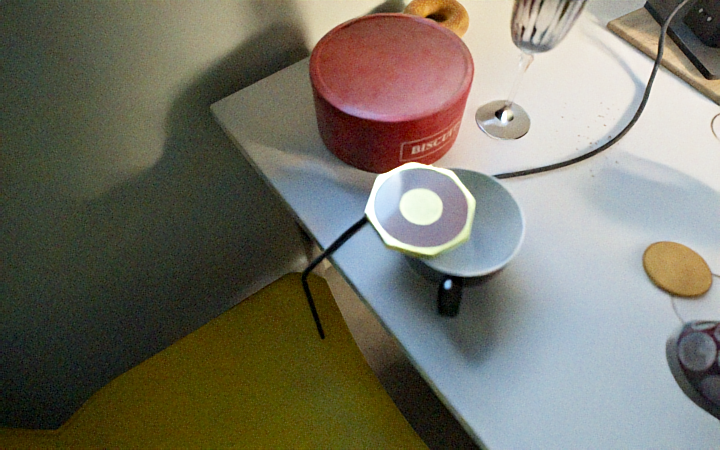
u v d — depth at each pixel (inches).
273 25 22.61
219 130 25.30
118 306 30.78
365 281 17.22
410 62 18.80
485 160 20.43
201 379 25.40
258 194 32.04
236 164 28.26
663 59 23.58
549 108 22.22
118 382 24.84
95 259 26.22
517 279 17.20
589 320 16.30
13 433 20.41
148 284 31.19
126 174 23.30
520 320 16.32
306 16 23.55
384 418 24.60
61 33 16.89
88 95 19.13
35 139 19.05
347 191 19.55
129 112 20.90
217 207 30.08
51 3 16.07
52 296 26.15
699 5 23.59
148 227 27.16
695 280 16.82
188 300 36.12
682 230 18.33
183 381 25.28
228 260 35.73
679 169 20.05
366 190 19.57
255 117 22.05
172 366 25.52
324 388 25.34
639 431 14.33
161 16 18.73
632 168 20.11
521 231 15.14
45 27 16.46
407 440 23.99
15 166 19.35
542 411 14.64
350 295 47.22
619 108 22.17
